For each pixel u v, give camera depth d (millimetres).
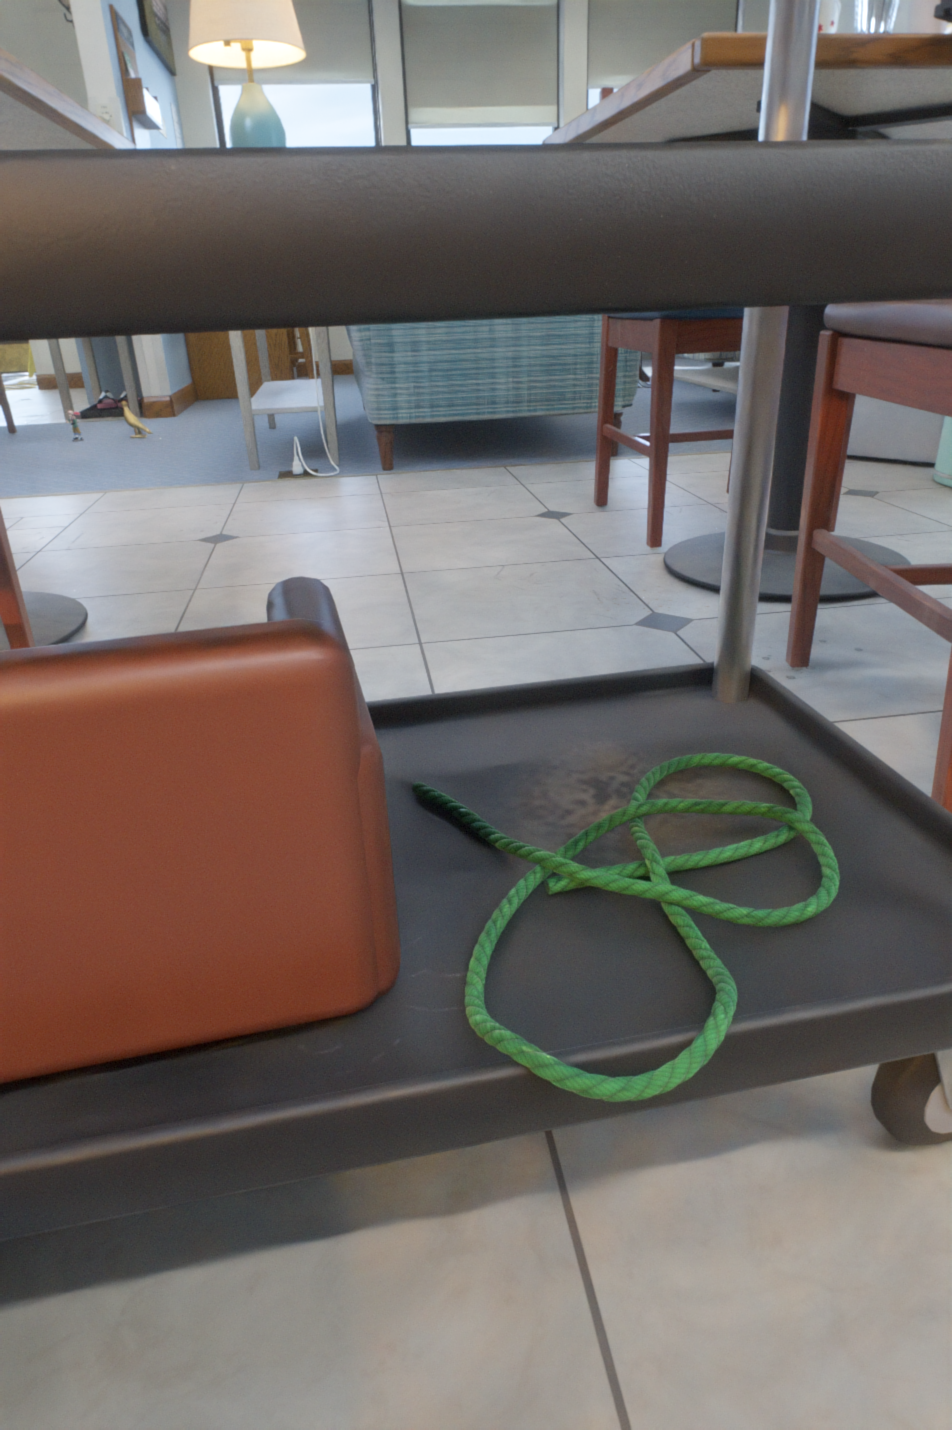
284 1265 508
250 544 2013
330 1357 463
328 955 428
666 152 257
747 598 755
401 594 1637
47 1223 381
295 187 241
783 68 596
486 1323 475
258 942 415
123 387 5014
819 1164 554
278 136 2616
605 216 260
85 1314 487
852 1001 432
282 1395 448
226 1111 415
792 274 277
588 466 2737
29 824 365
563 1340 466
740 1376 448
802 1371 449
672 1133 578
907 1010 436
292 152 240
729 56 1002
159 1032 423
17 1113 418
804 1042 430
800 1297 482
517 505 2278
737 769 688
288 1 2493
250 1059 443
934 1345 458
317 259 250
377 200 247
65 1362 465
